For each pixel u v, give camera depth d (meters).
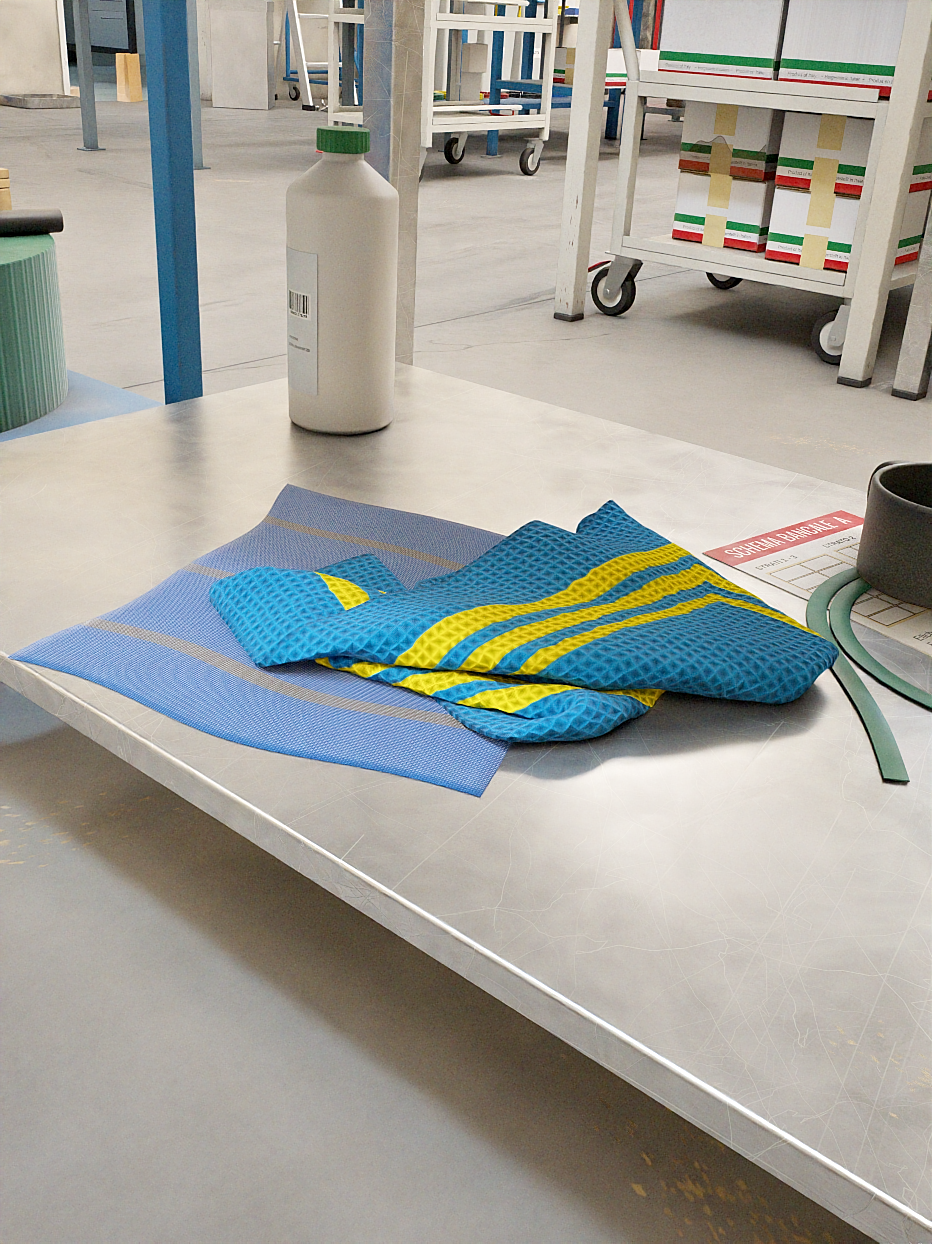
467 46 4.658
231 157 4.788
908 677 0.676
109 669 0.638
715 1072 0.414
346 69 5.596
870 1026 0.437
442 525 0.839
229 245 3.089
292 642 0.637
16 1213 0.624
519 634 0.629
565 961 0.459
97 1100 0.691
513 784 0.563
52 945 0.800
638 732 0.609
